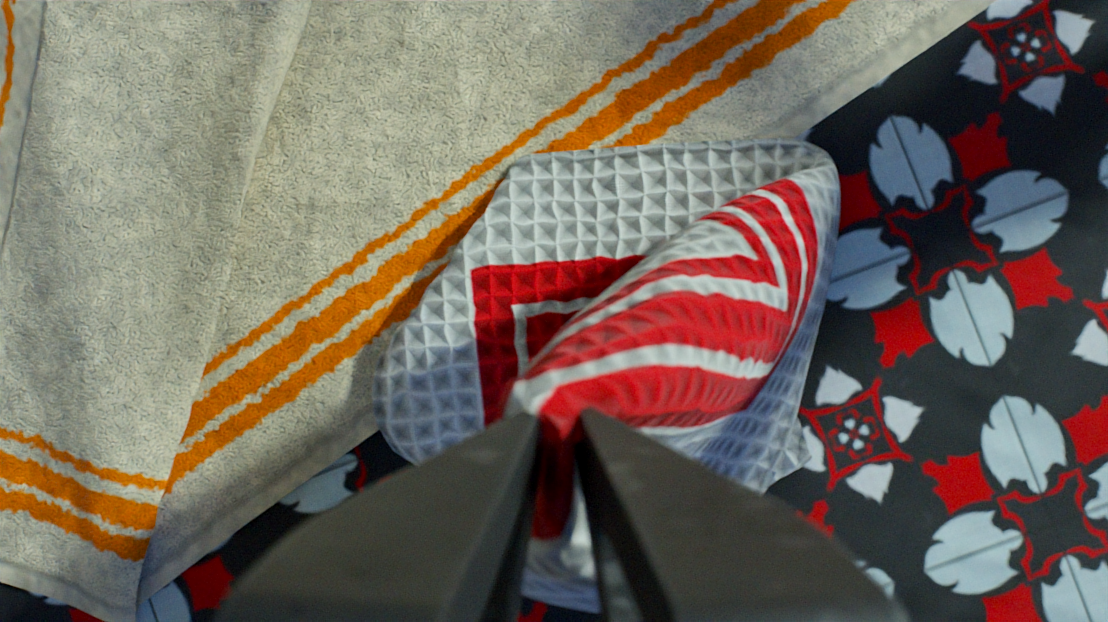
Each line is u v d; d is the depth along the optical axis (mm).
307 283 337
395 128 336
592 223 326
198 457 338
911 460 318
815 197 284
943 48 322
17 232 345
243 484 336
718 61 327
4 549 344
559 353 159
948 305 319
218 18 338
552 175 327
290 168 339
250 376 338
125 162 337
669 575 77
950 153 321
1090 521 312
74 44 339
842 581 74
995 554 315
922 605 316
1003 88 320
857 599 71
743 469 301
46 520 341
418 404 317
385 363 323
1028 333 316
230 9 336
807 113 323
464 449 115
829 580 75
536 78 332
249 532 338
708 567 78
